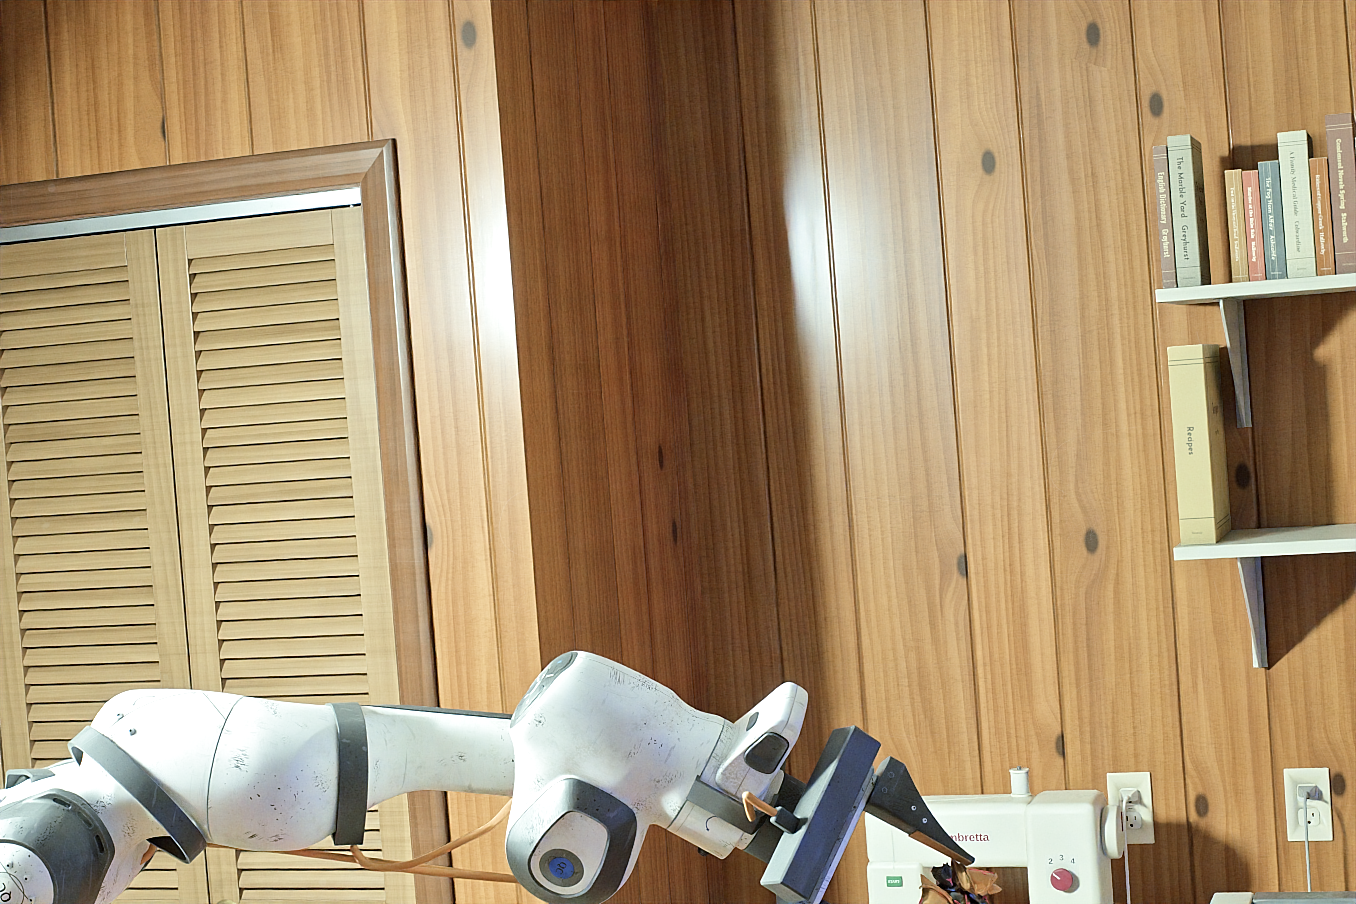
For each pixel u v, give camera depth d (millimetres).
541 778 1643
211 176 3395
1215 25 3668
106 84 3458
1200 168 3536
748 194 3922
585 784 1630
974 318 3811
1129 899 3687
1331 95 3617
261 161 3366
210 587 3454
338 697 3412
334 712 1723
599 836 1629
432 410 3315
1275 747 3689
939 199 3821
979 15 3786
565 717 1619
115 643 3513
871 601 3887
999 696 3826
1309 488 3655
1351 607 3643
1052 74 3753
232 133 3395
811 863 1579
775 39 3896
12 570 3562
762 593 3946
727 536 3961
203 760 1671
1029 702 3811
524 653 3287
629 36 3812
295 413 3403
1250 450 3681
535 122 3393
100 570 3534
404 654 3334
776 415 3924
